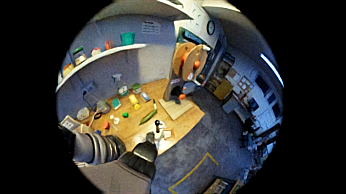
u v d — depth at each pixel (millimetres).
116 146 195
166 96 468
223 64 1656
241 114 1571
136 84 535
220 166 634
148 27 253
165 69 728
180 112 480
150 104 502
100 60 215
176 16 176
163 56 568
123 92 461
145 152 90
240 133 1237
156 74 704
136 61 443
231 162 617
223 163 671
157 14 160
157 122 221
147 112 451
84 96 209
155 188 352
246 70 956
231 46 997
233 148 906
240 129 1357
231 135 1207
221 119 1581
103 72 293
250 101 1053
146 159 78
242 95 1407
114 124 326
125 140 285
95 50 102
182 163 783
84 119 217
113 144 186
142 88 608
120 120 359
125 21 124
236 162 551
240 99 1402
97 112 323
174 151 938
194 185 407
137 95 538
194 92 2191
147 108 473
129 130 335
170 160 811
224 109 1849
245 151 687
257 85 735
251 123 869
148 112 452
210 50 840
